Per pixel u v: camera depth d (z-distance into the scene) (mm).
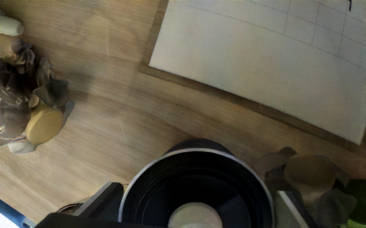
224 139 222
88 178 275
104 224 77
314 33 179
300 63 187
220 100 222
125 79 256
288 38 190
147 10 244
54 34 285
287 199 100
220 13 213
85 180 276
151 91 246
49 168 293
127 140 257
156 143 246
